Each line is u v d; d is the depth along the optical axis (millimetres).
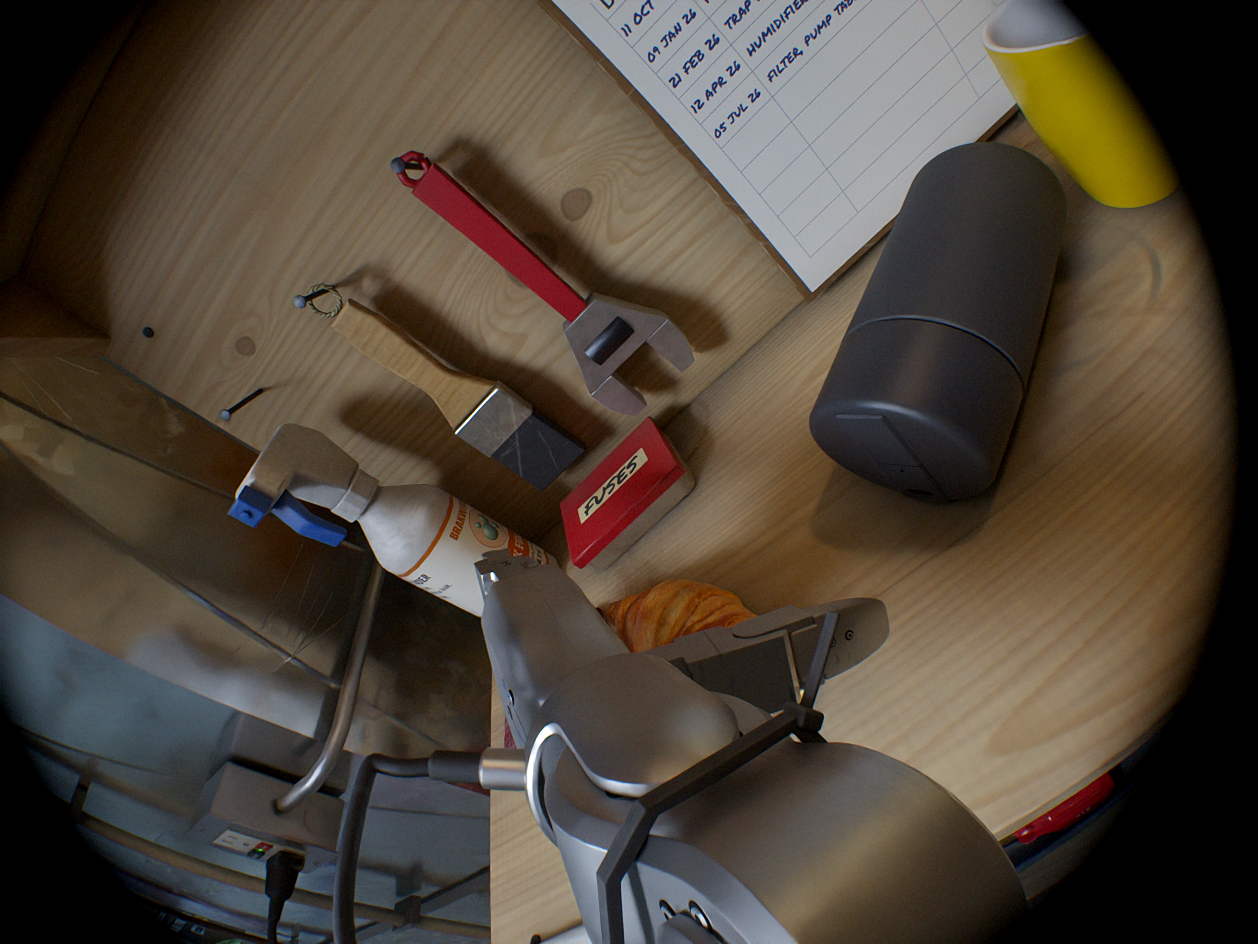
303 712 401
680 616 275
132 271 337
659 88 300
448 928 584
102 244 324
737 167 328
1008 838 421
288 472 338
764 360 405
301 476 349
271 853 391
